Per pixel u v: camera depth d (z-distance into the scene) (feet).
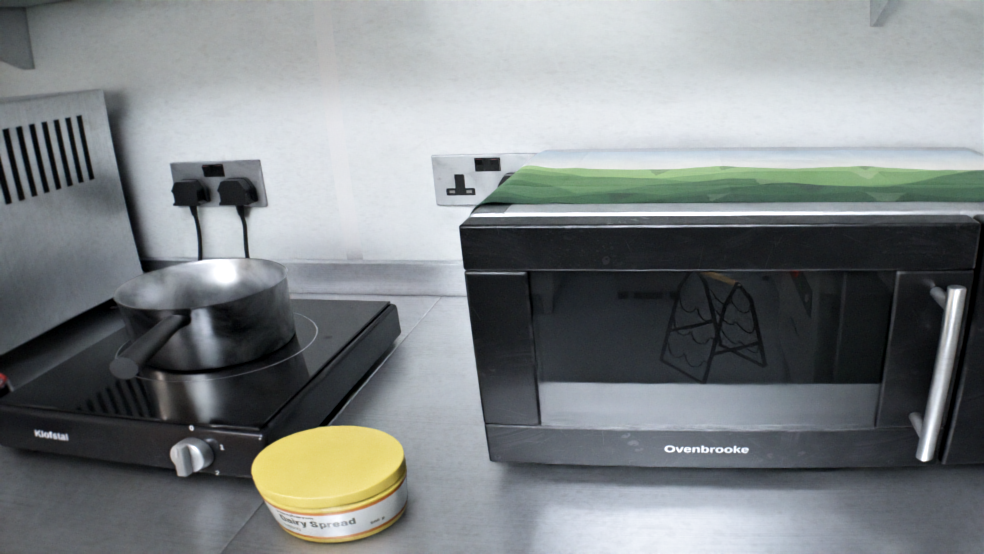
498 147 3.292
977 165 2.296
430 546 1.677
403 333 3.035
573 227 1.734
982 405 1.782
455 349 2.866
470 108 3.246
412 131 3.308
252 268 2.693
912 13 2.911
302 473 1.710
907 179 2.099
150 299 2.541
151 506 1.802
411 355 2.816
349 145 3.361
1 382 2.281
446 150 3.322
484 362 1.881
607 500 1.862
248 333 2.305
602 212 1.827
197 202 3.423
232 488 1.908
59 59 3.367
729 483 1.916
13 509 1.745
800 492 1.853
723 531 1.709
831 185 2.042
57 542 1.620
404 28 3.154
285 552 1.639
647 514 1.794
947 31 2.918
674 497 1.864
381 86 3.252
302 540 1.689
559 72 3.153
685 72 3.098
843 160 2.431
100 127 3.177
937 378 1.619
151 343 1.788
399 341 2.953
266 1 3.170
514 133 3.264
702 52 3.063
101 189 3.196
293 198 3.480
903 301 1.710
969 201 1.811
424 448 2.140
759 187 2.041
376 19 3.152
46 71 3.396
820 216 1.736
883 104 3.052
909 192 1.917
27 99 2.733
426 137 3.311
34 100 2.766
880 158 2.457
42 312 2.812
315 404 2.198
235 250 3.612
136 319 2.203
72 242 3.007
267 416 1.973
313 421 2.177
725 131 3.165
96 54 3.338
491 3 3.081
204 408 2.012
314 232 3.529
